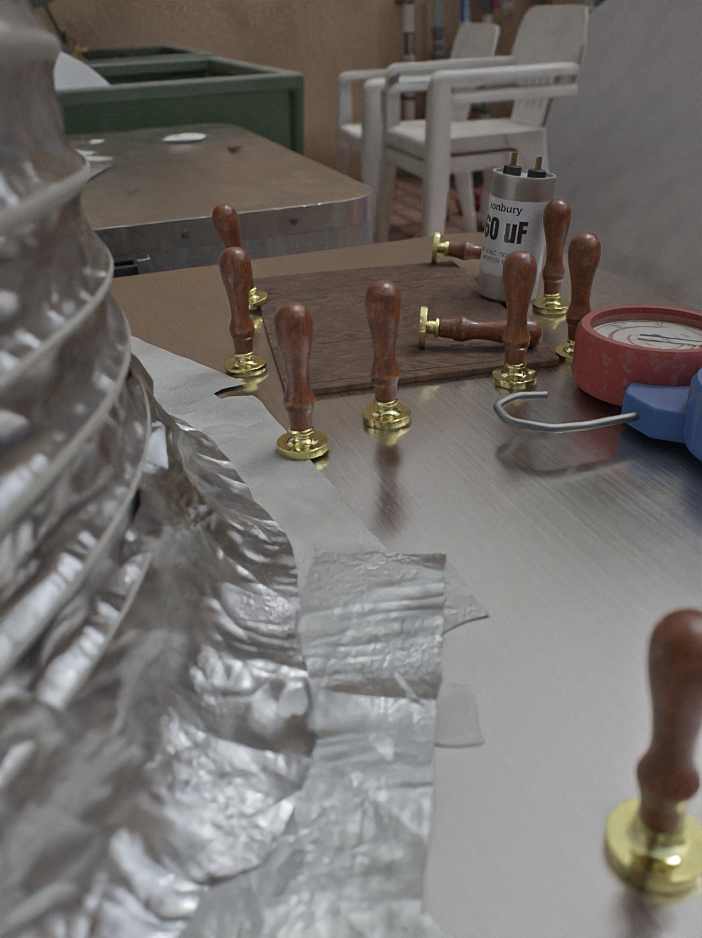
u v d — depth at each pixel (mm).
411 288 770
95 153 1607
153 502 348
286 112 2176
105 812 259
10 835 223
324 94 4603
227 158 1490
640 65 3158
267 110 2159
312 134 4670
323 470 489
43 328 253
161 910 250
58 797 241
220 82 2094
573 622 362
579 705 320
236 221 716
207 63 2961
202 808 277
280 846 270
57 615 259
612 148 3126
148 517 335
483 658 345
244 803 282
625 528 423
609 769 294
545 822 276
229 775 287
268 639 354
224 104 2119
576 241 580
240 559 396
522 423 490
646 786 247
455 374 599
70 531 269
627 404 507
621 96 3187
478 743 306
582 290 594
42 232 263
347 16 4475
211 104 2109
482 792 287
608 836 264
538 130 2866
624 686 328
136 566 310
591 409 545
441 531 428
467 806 283
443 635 358
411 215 3999
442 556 406
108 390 298
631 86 3159
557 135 3436
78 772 251
